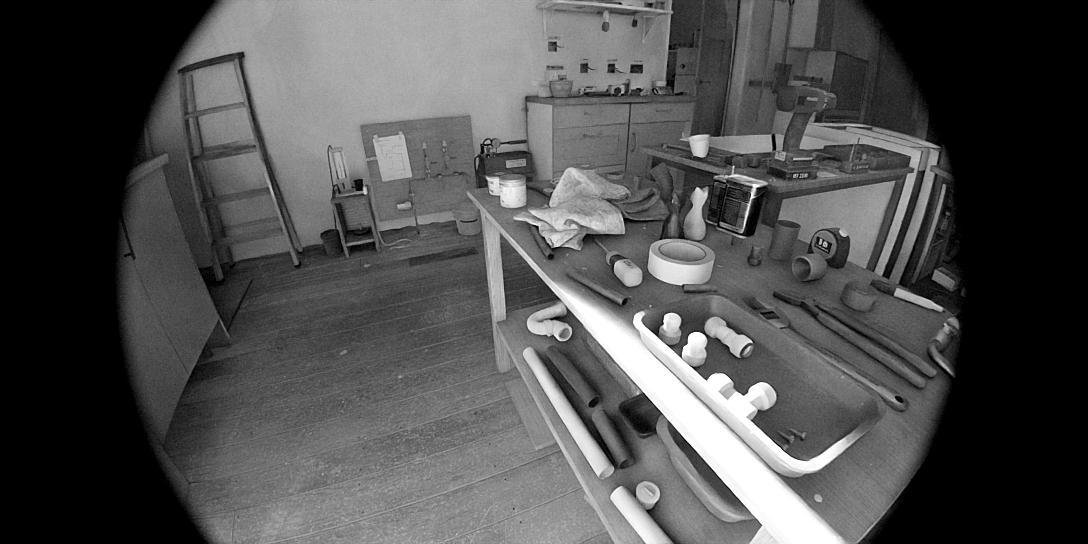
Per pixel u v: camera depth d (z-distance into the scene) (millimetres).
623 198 927
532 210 870
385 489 1031
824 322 501
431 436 1202
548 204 1013
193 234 2202
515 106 2718
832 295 575
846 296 543
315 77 2136
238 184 2206
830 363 387
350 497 1003
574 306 570
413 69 2345
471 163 2758
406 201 2691
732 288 603
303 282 2147
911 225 1438
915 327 486
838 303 554
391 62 2274
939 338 417
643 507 733
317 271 2269
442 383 1416
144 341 969
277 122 2156
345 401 1332
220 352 1567
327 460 1109
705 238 787
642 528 671
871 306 522
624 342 489
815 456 319
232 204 2239
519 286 2054
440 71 2415
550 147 2508
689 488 771
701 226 760
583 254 729
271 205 2347
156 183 1169
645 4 2633
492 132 2737
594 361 1143
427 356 1554
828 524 265
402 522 946
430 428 1231
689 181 3961
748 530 678
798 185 899
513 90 2660
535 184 1144
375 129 2399
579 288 614
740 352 440
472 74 2503
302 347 1610
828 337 481
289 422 1236
